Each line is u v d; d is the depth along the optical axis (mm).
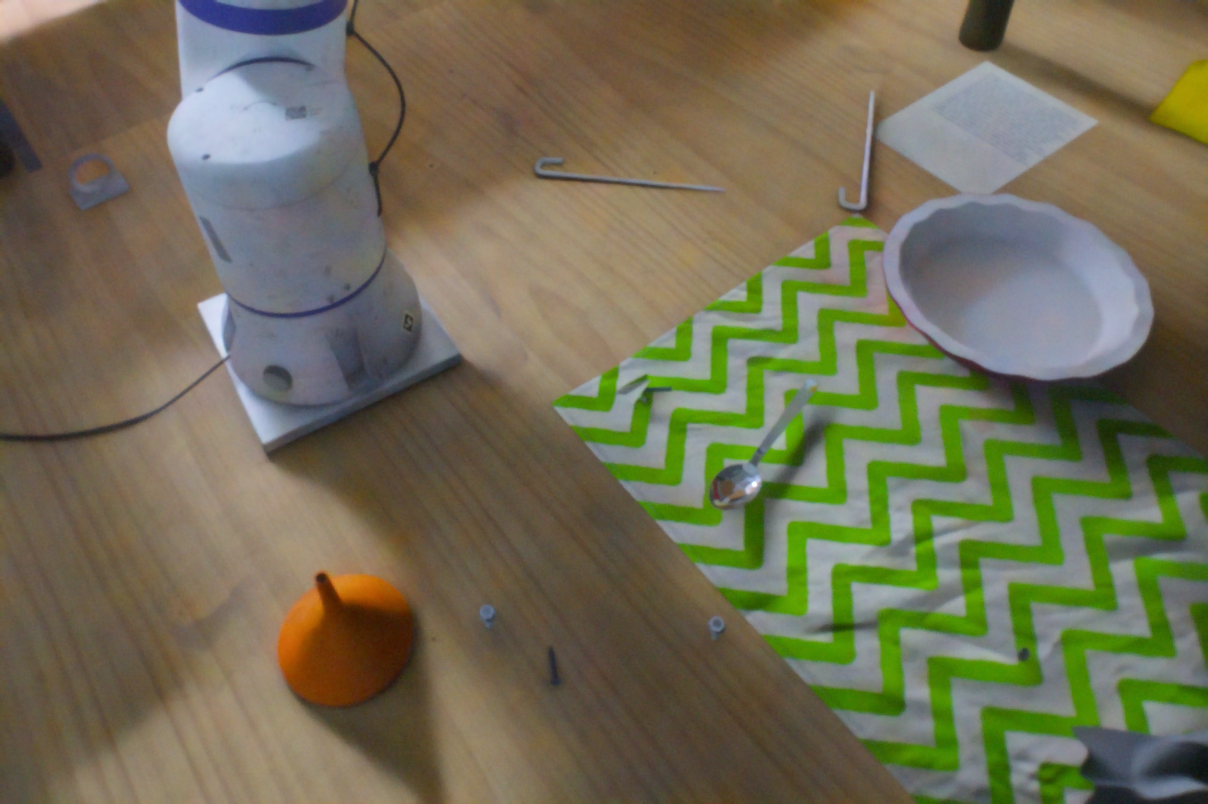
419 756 781
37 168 1288
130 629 860
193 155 826
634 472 950
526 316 1090
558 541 904
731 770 768
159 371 1053
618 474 949
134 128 1340
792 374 1024
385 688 814
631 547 898
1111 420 974
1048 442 959
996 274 1103
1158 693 796
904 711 793
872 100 1324
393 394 1023
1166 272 1106
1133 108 1305
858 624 842
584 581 877
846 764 768
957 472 940
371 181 927
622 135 1299
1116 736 774
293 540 913
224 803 762
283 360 965
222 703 814
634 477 947
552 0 1526
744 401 1003
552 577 881
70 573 897
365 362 995
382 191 1238
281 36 930
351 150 865
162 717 808
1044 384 1006
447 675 824
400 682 821
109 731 802
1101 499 916
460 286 1124
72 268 1162
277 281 898
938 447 959
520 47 1443
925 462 948
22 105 1383
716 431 979
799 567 879
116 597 880
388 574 887
